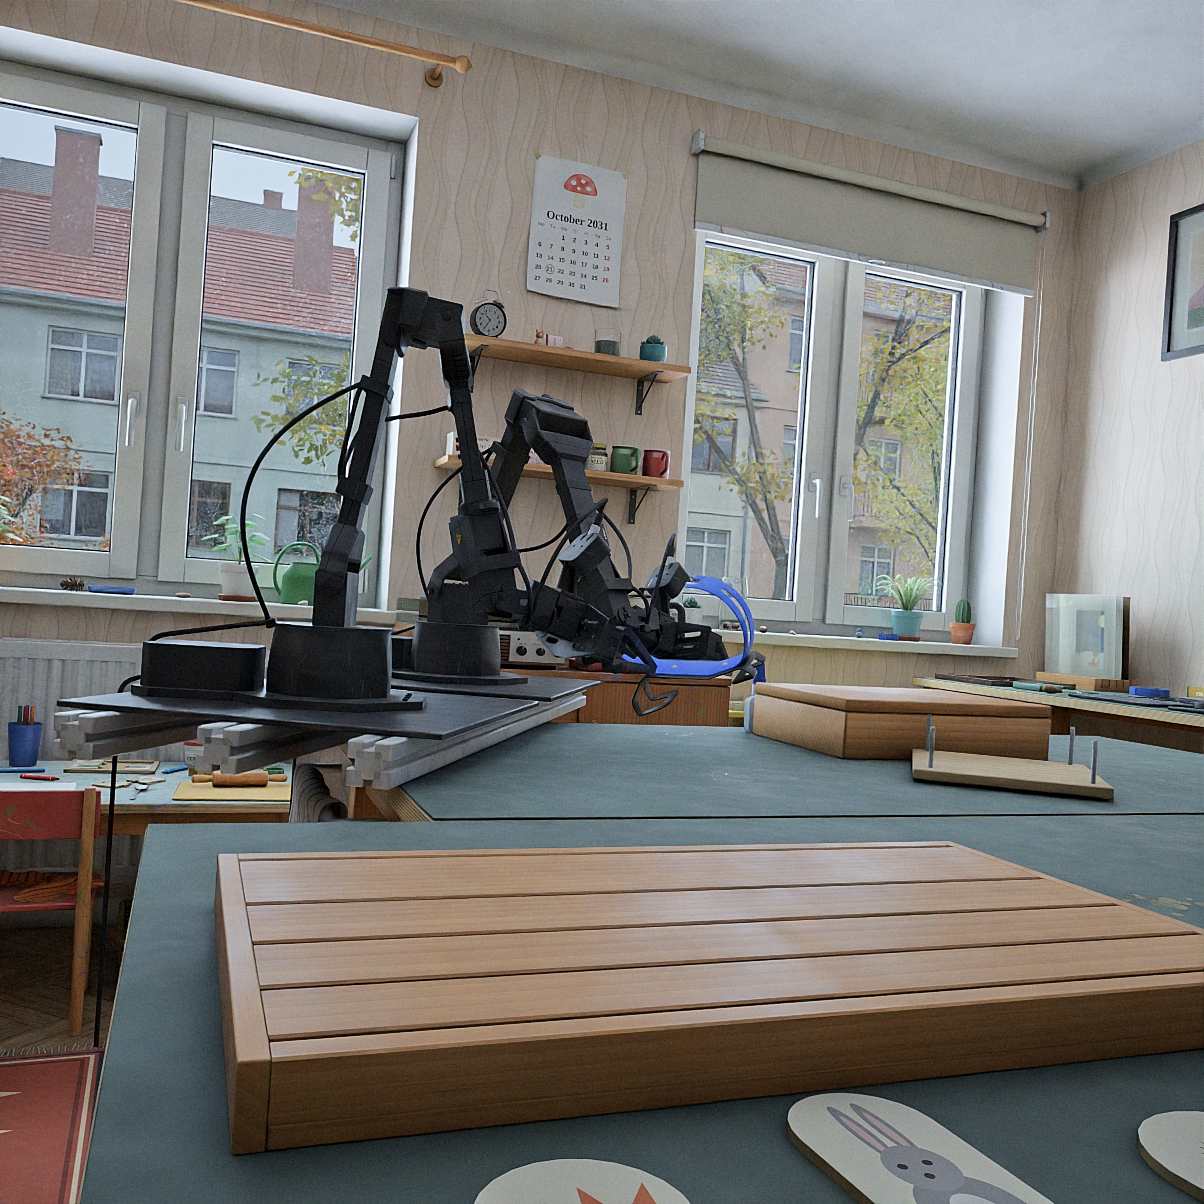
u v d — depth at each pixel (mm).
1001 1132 369
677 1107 372
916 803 1043
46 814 2173
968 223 3807
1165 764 1517
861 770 1251
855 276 3880
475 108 3208
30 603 2790
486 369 3237
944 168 3789
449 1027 361
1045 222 3875
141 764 2663
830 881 591
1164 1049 449
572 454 1465
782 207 3550
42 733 2759
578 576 1229
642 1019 375
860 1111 369
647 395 3419
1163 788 1266
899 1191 319
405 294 1142
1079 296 3969
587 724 1546
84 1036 2191
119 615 2903
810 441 3832
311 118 3204
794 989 415
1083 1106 393
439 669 1566
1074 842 898
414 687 1441
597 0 3024
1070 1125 377
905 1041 404
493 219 3234
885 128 3676
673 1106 371
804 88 3448
